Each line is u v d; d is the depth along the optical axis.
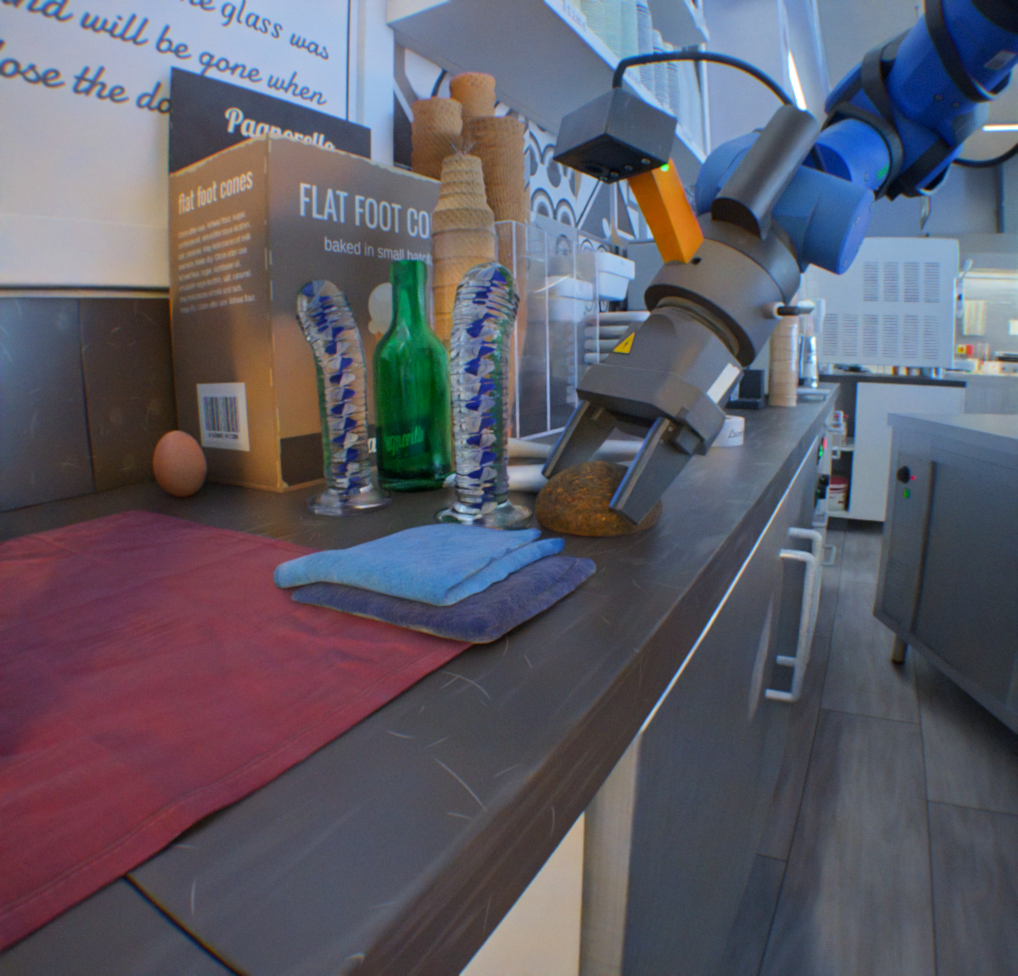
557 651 0.233
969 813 1.212
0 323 0.435
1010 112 4.223
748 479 0.537
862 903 1.022
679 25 1.453
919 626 1.720
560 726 0.183
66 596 0.274
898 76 0.470
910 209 6.157
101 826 0.129
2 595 0.273
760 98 2.286
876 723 1.627
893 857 1.126
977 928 0.916
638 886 0.289
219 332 0.528
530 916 0.229
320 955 0.102
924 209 3.407
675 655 0.283
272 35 0.639
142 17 0.502
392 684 0.206
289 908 0.113
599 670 0.217
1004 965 0.833
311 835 0.135
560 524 0.383
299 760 0.164
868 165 0.470
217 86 0.566
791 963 0.915
